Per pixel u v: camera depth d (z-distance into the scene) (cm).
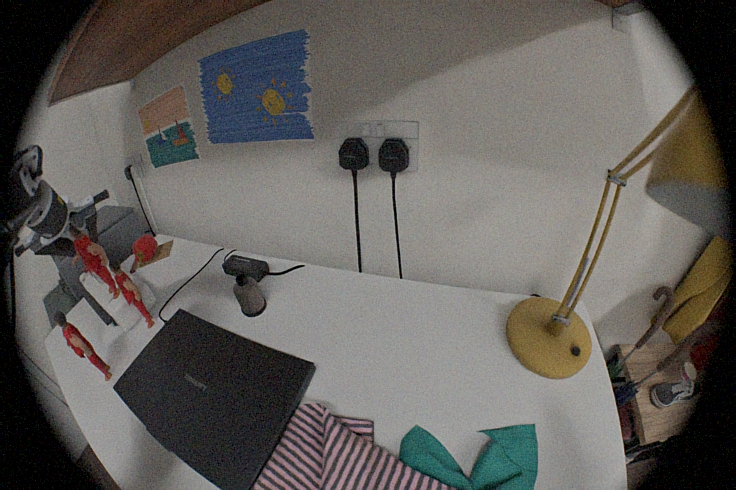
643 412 27.9
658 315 35.1
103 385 25.4
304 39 33.4
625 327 44.1
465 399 28.8
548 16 21.0
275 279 51.5
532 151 33.9
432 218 46.2
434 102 34.8
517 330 35.1
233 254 54.9
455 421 26.4
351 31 31.3
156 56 37.0
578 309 38.4
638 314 40.7
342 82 36.7
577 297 29.5
